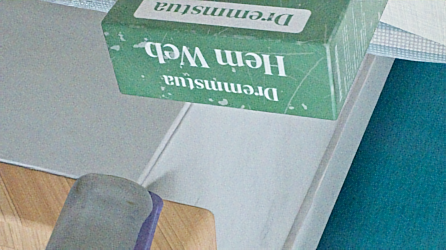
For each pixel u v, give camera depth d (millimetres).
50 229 541
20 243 556
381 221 1101
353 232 1093
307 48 298
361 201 1125
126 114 604
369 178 1151
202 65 317
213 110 650
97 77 631
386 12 394
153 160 576
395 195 1128
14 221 547
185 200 633
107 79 629
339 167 1057
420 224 1094
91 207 150
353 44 319
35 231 545
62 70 638
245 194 784
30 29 672
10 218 547
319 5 309
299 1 312
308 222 970
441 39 393
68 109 610
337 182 1062
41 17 681
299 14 308
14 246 559
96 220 147
